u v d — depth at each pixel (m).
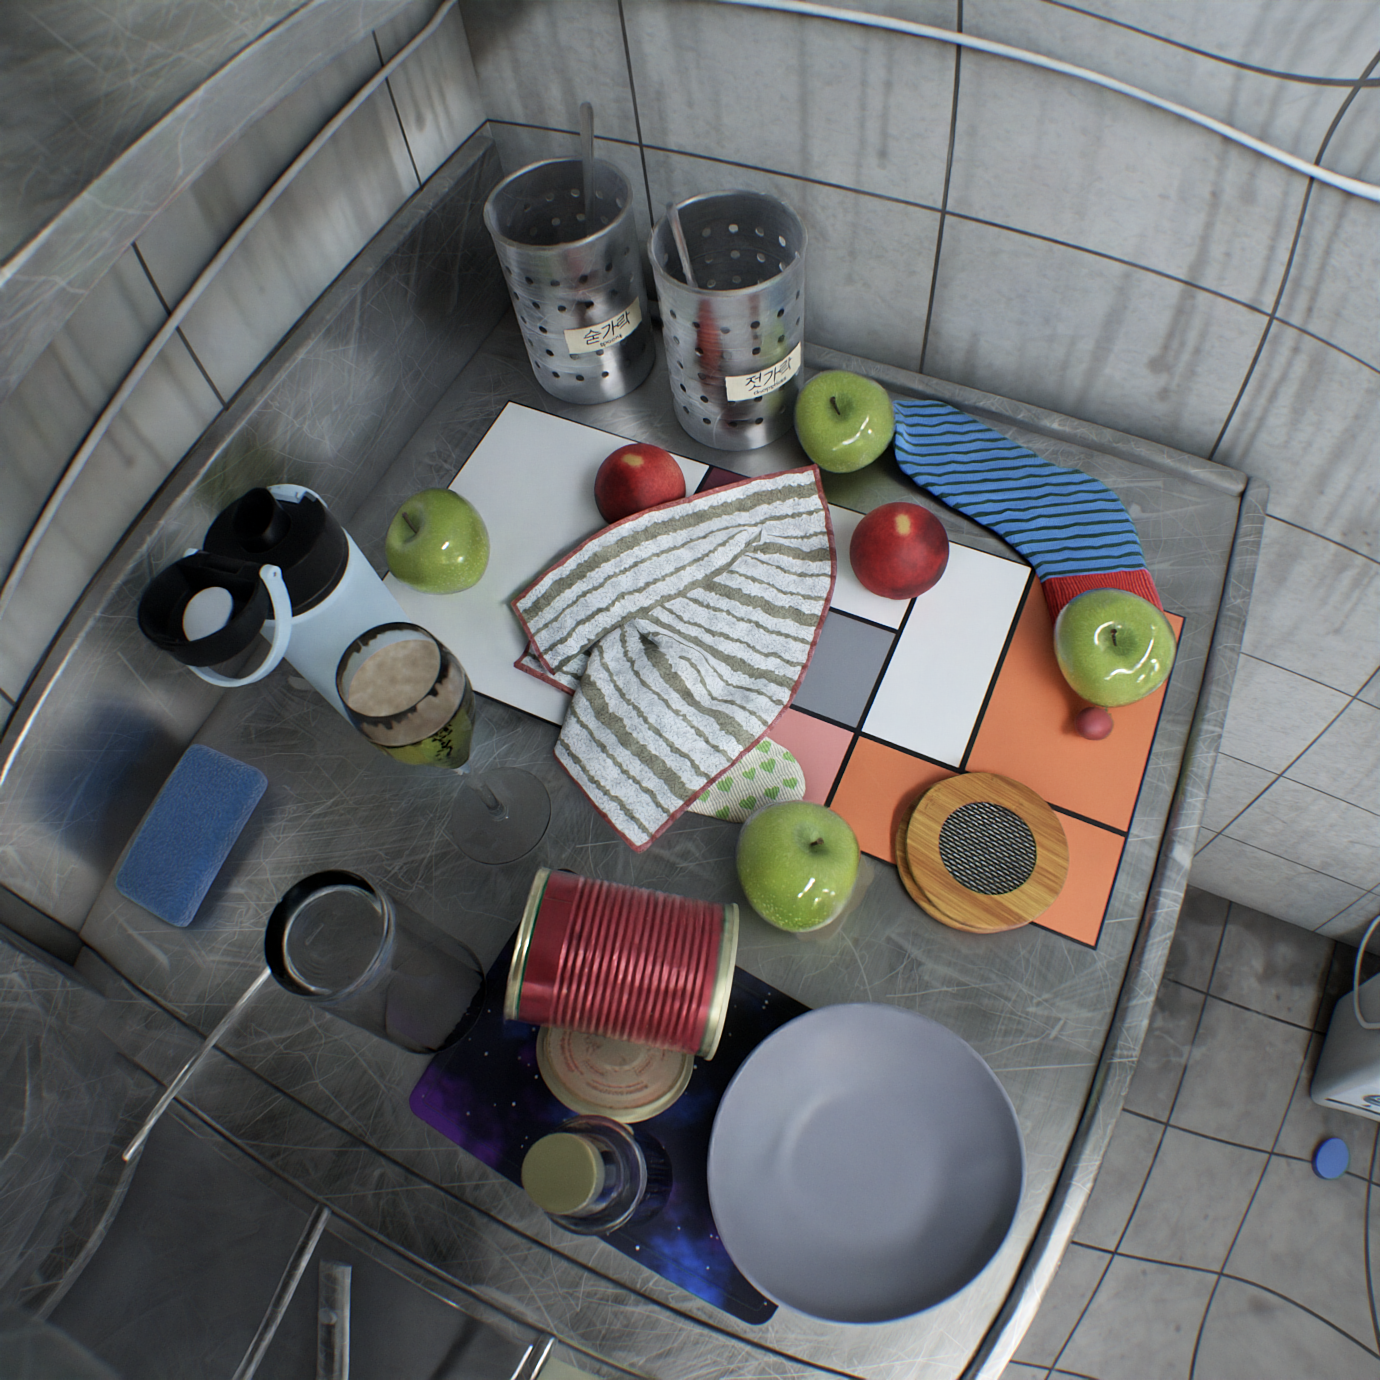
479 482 0.799
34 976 0.532
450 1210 0.547
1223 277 0.626
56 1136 0.568
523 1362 0.586
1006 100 0.594
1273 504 0.776
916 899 0.605
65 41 0.241
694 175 0.763
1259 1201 1.191
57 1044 0.562
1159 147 0.565
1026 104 0.589
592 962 0.512
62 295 0.210
